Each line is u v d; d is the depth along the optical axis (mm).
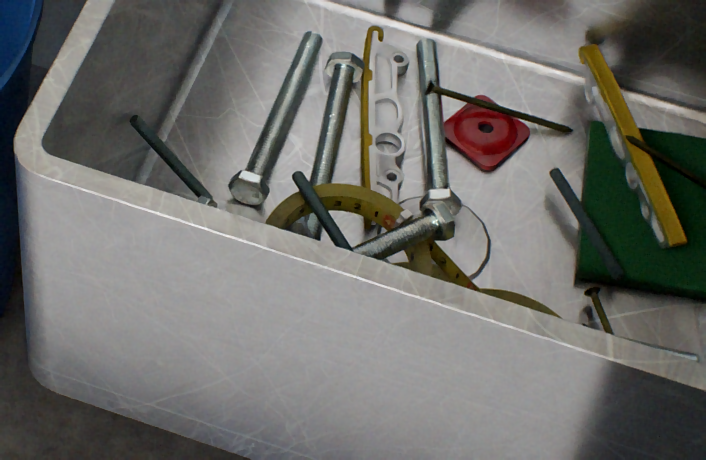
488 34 1129
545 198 1079
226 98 1110
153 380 962
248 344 909
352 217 1066
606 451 874
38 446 1150
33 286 938
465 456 917
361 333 871
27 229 905
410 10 1136
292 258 846
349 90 1102
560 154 1097
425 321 847
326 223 987
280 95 1098
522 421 879
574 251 1060
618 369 826
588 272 1043
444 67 1130
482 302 836
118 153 1022
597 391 843
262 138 1077
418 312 844
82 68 906
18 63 992
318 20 1146
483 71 1130
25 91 1052
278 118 1086
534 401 864
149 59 1025
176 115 1101
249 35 1137
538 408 867
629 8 1077
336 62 1105
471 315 833
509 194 1080
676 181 1079
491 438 898
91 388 988
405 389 892
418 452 928
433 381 880
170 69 1078
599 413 854
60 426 1158
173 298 901
